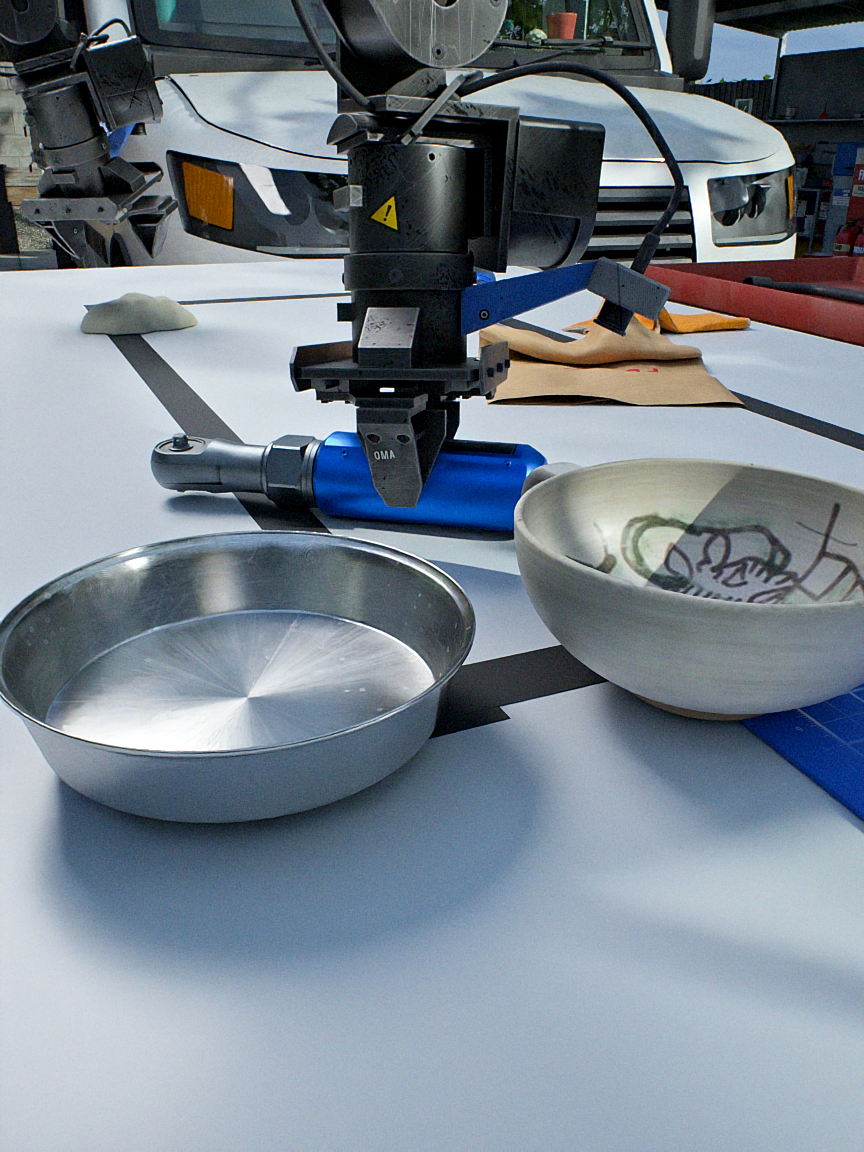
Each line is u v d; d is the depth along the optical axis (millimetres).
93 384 775
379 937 238
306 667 336
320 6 3967
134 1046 208
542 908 248
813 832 277
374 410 424
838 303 1133
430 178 429
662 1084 201
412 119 441
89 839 270
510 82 2794
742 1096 199
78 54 849
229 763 243
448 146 430
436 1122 193
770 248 2765
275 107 2375
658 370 830
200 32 2850
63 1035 211
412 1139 190
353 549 365
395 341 422
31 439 631
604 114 2651
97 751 246
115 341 942
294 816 280
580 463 597
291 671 333
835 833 276
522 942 237
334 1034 212
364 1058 206
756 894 253
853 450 630
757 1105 197
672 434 660
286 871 259
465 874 259
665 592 272
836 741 314
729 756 311
